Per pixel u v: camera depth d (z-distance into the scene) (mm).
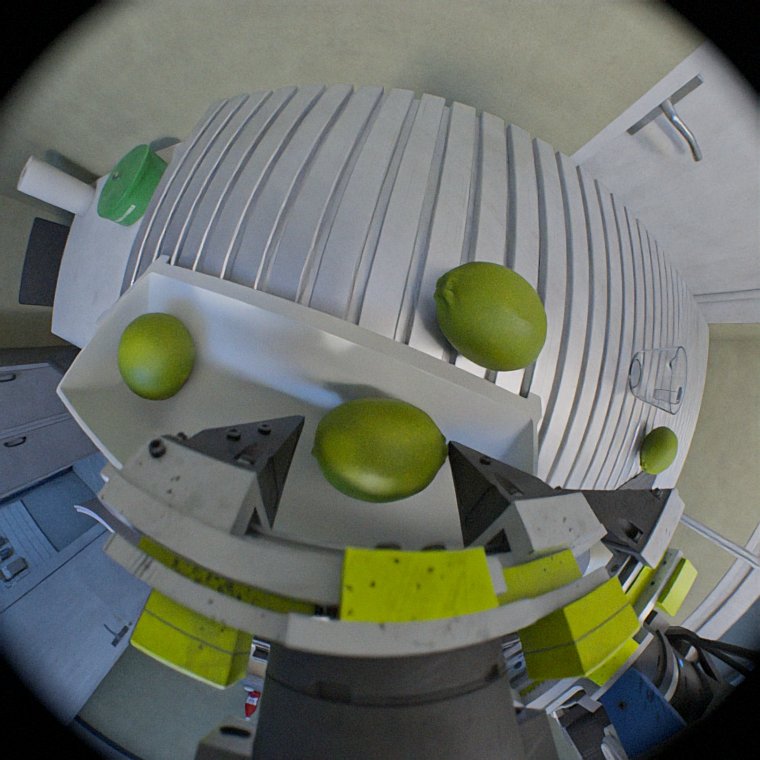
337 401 152
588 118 107
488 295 96
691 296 164
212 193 129
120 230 255
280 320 132
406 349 143
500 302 95
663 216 201
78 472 1065
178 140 232
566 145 185
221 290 128
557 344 160
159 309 132
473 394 143
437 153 145
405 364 138
